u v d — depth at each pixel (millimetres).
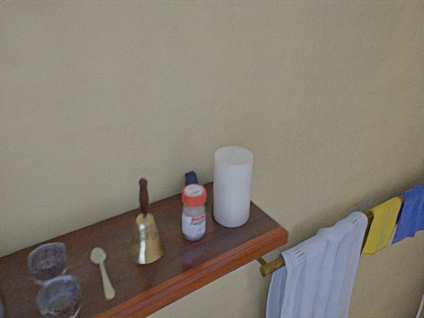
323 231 957
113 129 601
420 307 1671
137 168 653
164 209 679
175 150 686
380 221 1072
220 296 921
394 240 1175
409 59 1024
